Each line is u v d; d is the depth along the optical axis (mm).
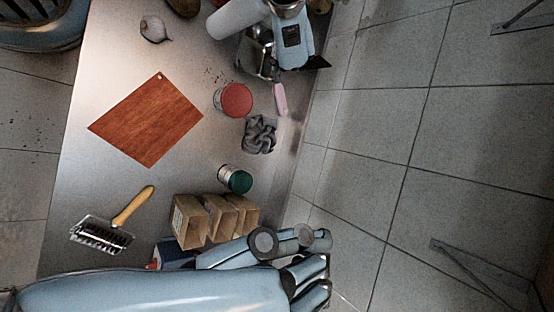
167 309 91
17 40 694
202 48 564
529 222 355
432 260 443
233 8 439
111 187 492
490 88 417
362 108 616
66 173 436
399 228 497
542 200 349
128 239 537
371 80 609
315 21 793
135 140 496
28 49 767
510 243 367
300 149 767
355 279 555
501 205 382
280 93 743
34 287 83
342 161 638
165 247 572
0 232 896
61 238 451
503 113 398
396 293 482
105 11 427
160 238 590
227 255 120
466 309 394
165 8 492
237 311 102
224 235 596
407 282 469
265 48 686
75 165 443
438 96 480
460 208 423
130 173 512
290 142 793
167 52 513
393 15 590
